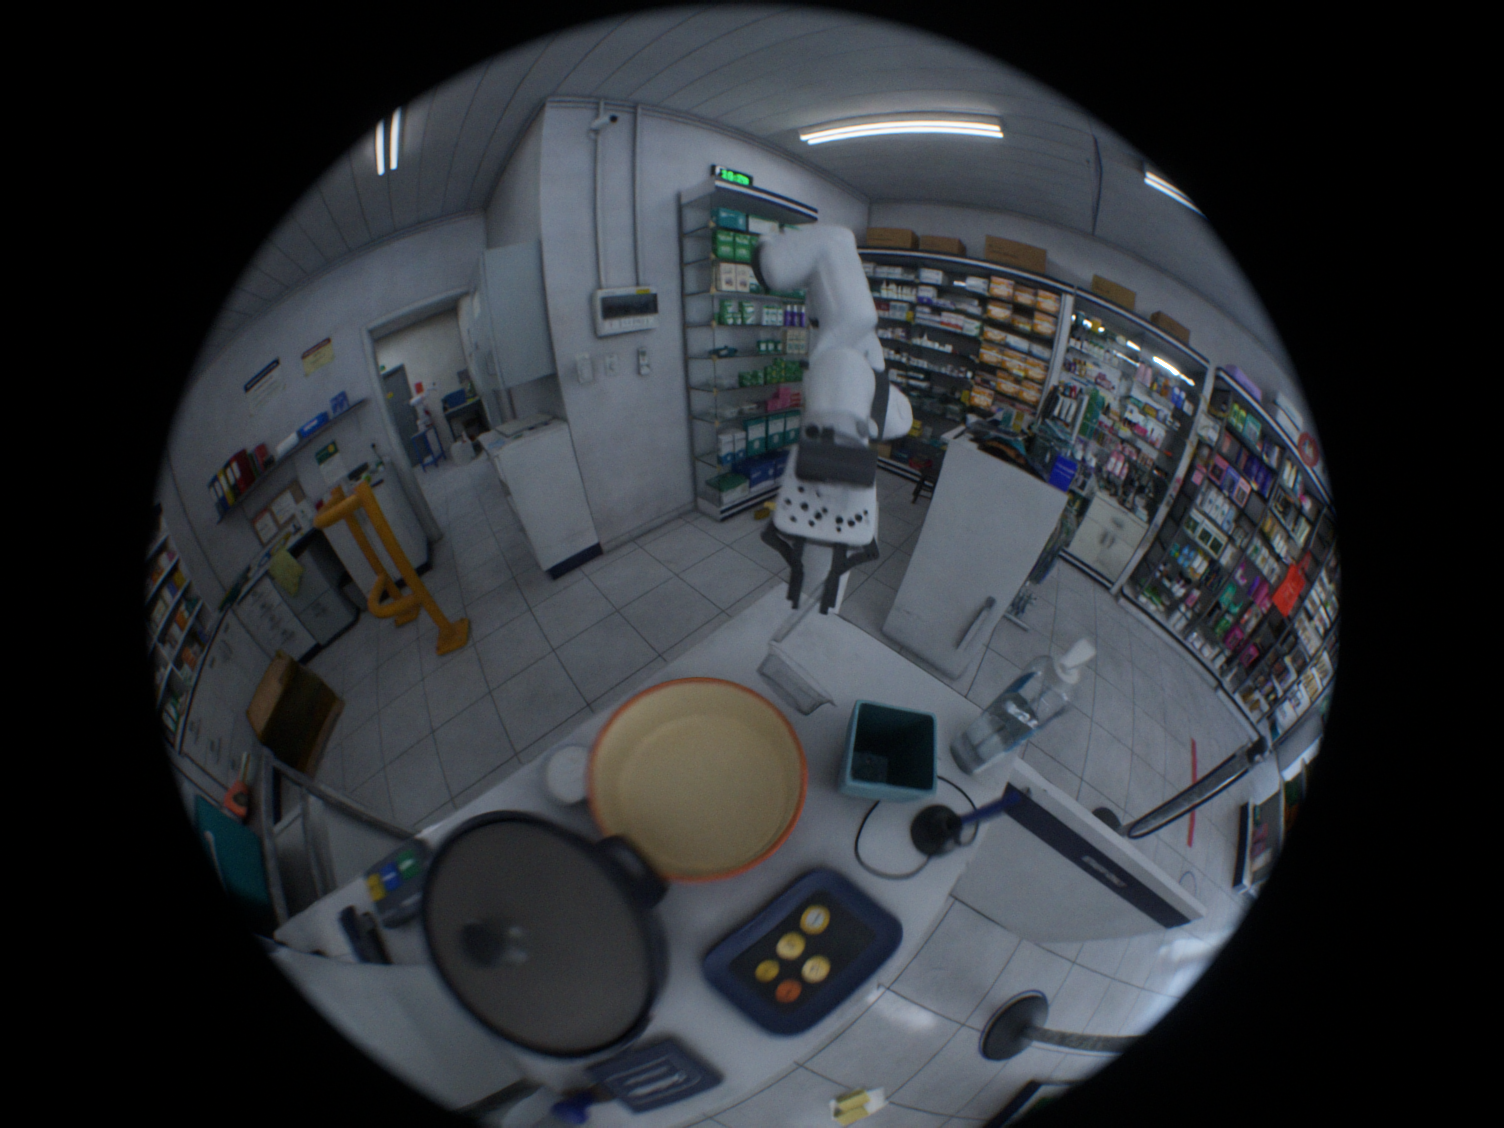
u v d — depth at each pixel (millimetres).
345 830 368
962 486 1012
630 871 185
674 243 1223
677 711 369
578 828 286
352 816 436
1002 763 321
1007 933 571
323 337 655
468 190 622
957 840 256
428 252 925
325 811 331
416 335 3166
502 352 1082
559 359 1284
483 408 4232
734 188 915
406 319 2597
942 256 1515
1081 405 933
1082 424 931
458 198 649
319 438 1071
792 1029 129
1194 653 1141
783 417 2237
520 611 1765
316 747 818
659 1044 111
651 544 2209
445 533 2485
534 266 904
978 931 619
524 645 1587
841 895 237
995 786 302
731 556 2107
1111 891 220
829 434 269
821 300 340
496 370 1116
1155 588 1560
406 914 135
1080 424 959
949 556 1186
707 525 2364
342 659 1365
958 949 588
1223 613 923
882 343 2648
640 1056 96
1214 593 938
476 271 791
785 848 281
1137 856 188
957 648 1326
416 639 1568
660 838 282
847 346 396
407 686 1319
